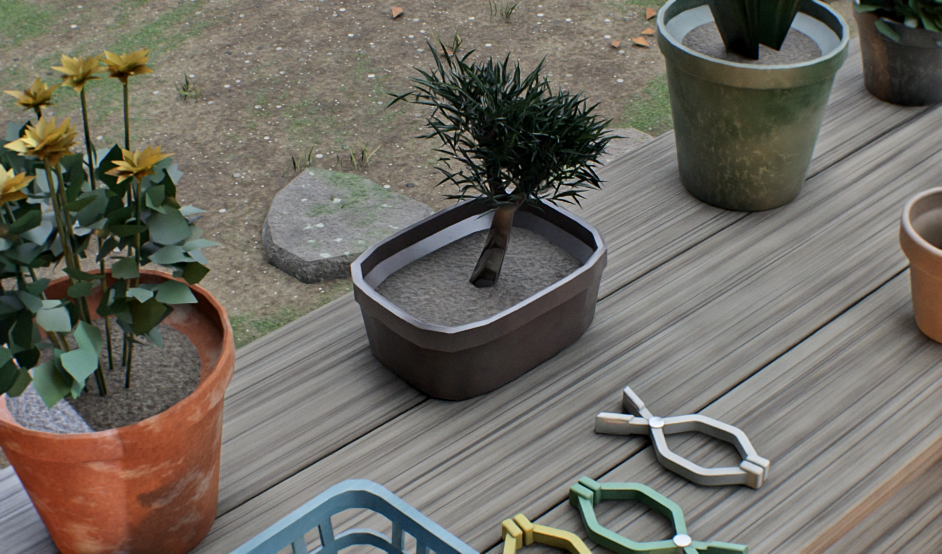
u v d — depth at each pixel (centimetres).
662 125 374.6
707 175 133.4
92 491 92.9
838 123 147.4
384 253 118.9
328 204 339.6
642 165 141.4
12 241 83.6
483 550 101.5
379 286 118.1
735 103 126.4
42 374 83.5
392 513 93.4
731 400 113.5
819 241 130.6
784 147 129.8
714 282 125.9
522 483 106.7
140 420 93.8
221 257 331.5
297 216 335.9
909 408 112.0
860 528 157.6
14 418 94.1
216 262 330.0
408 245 120.6
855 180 138.7
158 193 89.0
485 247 116.8
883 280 125.7
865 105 150.4
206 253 332.9
